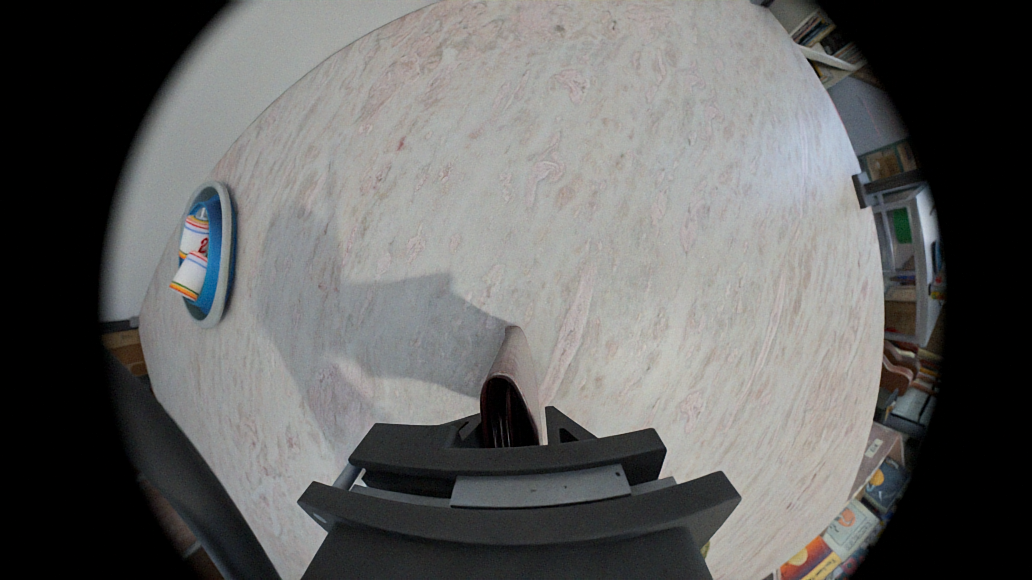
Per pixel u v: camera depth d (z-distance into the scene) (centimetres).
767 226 16.7
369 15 13.5
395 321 18.3
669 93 16.0
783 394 18.1
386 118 16.9
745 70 14.9
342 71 16.3
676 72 15.7
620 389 18.3
